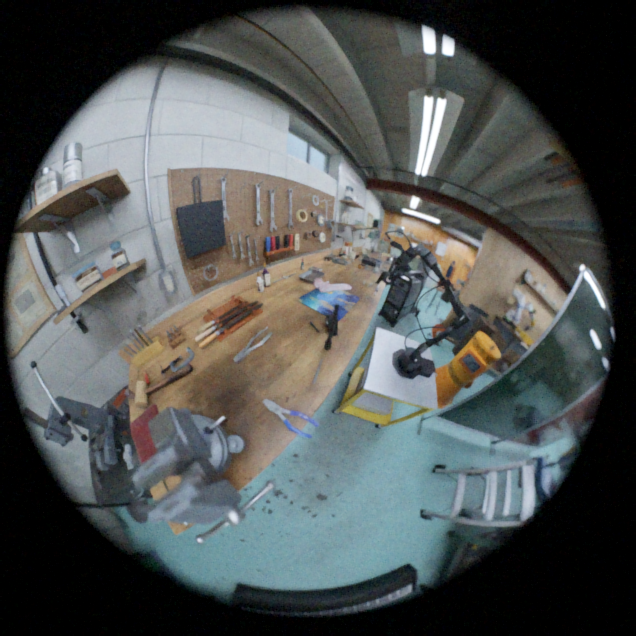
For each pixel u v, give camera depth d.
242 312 0.610
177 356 0.364
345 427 0.838
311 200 0.868
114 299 0.163
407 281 1.476
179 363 0.343
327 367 0.423
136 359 0.237
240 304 0.641
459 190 0.678
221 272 0.600
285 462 0.579
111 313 0.154
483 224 0.629
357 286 0.929
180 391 0.263
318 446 0.707
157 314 0.370
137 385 0.169
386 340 0.748
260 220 0.619
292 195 0.710
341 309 0.683
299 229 0.935
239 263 0.672
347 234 1.746
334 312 0.381
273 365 0.417
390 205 3.379
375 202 2.344
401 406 0.924
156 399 0.200
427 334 1.757
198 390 0.289
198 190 0.294
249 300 0.717
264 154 0.404
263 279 0.809
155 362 0.304
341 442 0.728
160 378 0.265
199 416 0.200
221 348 0.443
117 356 0.179
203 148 0.184
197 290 0.517
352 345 0.502
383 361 0.625
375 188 1.495
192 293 0.495
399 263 0.481
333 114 0.336
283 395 0.336
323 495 0.353
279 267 0.962
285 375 0.391
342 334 0.549
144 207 0.156
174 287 0.393
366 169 1.195
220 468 0.120
